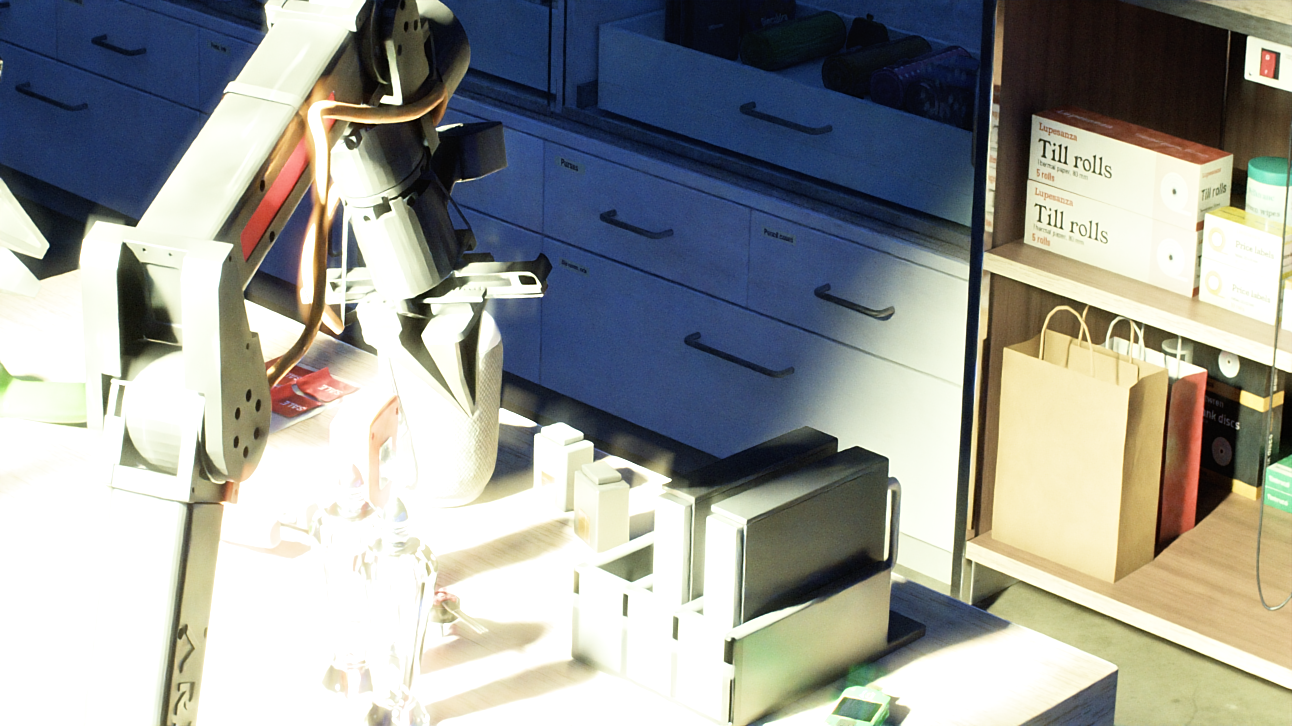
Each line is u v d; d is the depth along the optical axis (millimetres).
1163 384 4373
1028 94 4391
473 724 1991
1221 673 4436
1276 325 3960
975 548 4491
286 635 2102
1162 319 4175
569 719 2002
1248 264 4146
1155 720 4295
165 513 1614
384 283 1846
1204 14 4032
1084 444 4363
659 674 2025
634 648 2038
